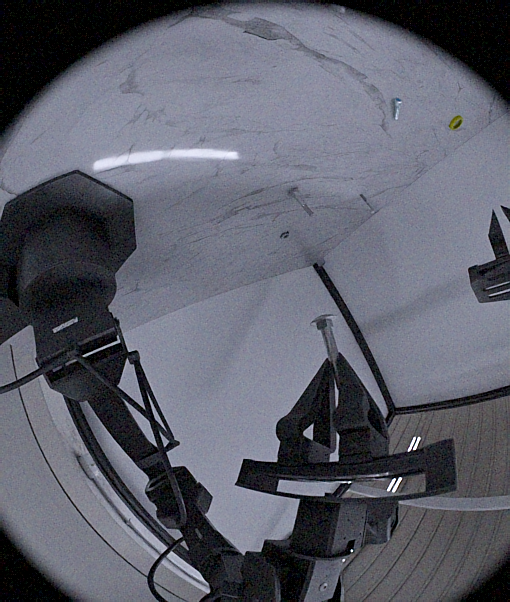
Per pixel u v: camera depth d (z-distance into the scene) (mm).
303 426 121
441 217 429
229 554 98
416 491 1414
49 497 263
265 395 604
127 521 450
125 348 174
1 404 263
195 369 532
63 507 284
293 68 76
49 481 302
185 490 249
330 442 135
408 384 773
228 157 184
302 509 85
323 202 402
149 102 69
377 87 99
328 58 61
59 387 119
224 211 287
